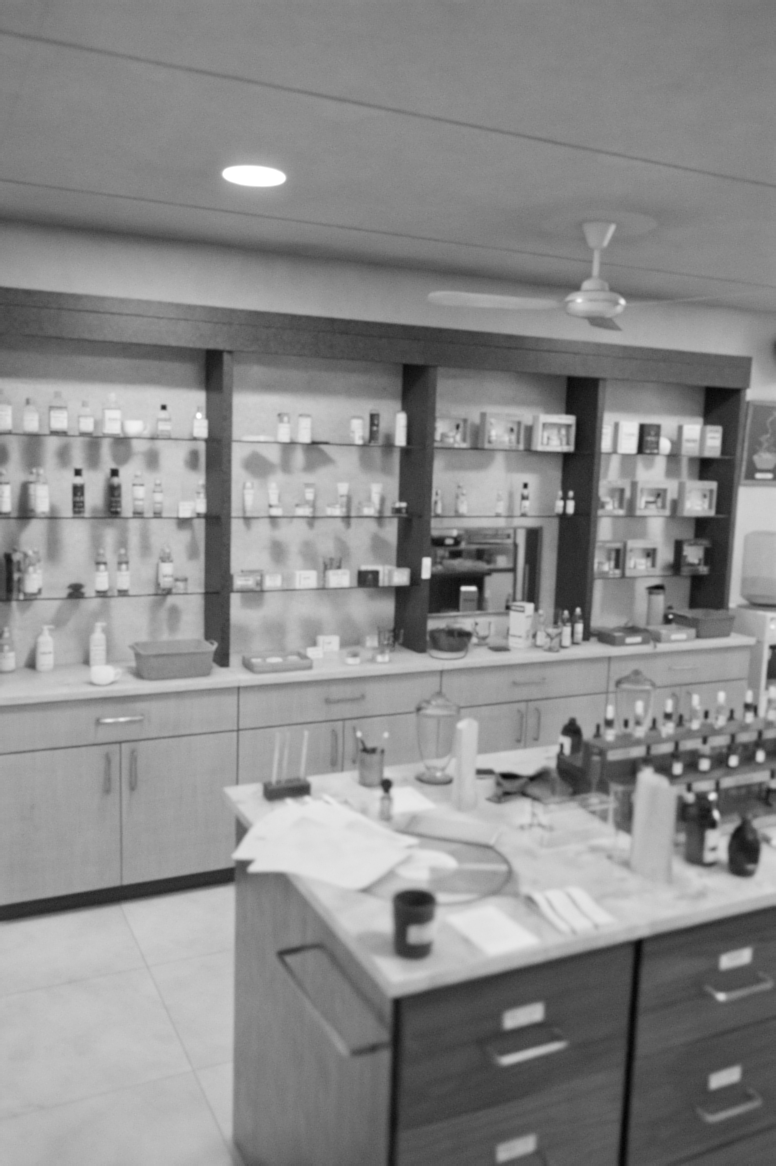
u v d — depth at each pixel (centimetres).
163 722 366.5
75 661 391.8
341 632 441.8
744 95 212.1
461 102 222.1
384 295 429.7
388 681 406.3
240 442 409.0
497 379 459.0
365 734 405.0
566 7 172.8
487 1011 167.6
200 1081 271.4
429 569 426.9
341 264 419.0
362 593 443.7
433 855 204.8
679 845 214.5
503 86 211.5
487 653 437.0
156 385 390.7
